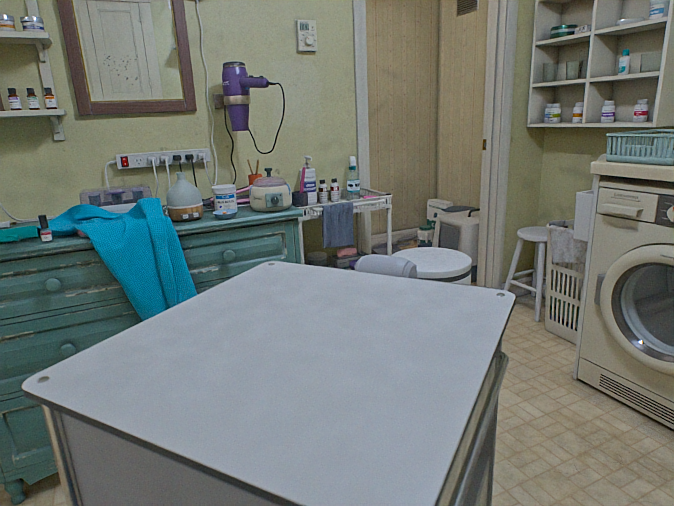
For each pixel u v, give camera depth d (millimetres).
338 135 2088
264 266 823
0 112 1432
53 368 508
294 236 1626
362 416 403
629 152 1603
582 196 1808
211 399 438
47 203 1663
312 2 1900
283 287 717
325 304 645
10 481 1413
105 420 414
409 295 663
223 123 1860
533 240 2466
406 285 701
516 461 1527
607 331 1784
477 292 662
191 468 392
